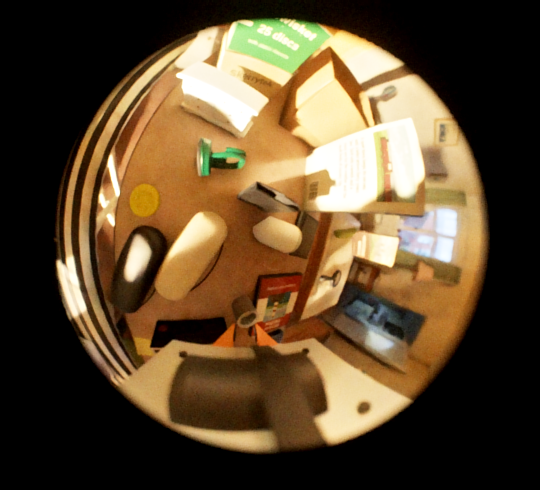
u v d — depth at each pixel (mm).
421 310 1007
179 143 123
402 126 75
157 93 305
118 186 168
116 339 64
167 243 144
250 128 174
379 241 364
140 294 100
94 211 56
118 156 330
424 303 1003
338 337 1693
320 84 94
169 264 123
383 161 116
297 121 165
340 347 1434
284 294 278
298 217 267
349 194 172
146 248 102
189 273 135
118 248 99
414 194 86
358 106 196
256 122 176
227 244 197
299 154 244
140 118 326
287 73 100
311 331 1371
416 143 67
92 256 57
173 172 130
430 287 991
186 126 119
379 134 109
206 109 108
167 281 122
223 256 197
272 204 153
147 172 108
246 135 174
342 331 1700
